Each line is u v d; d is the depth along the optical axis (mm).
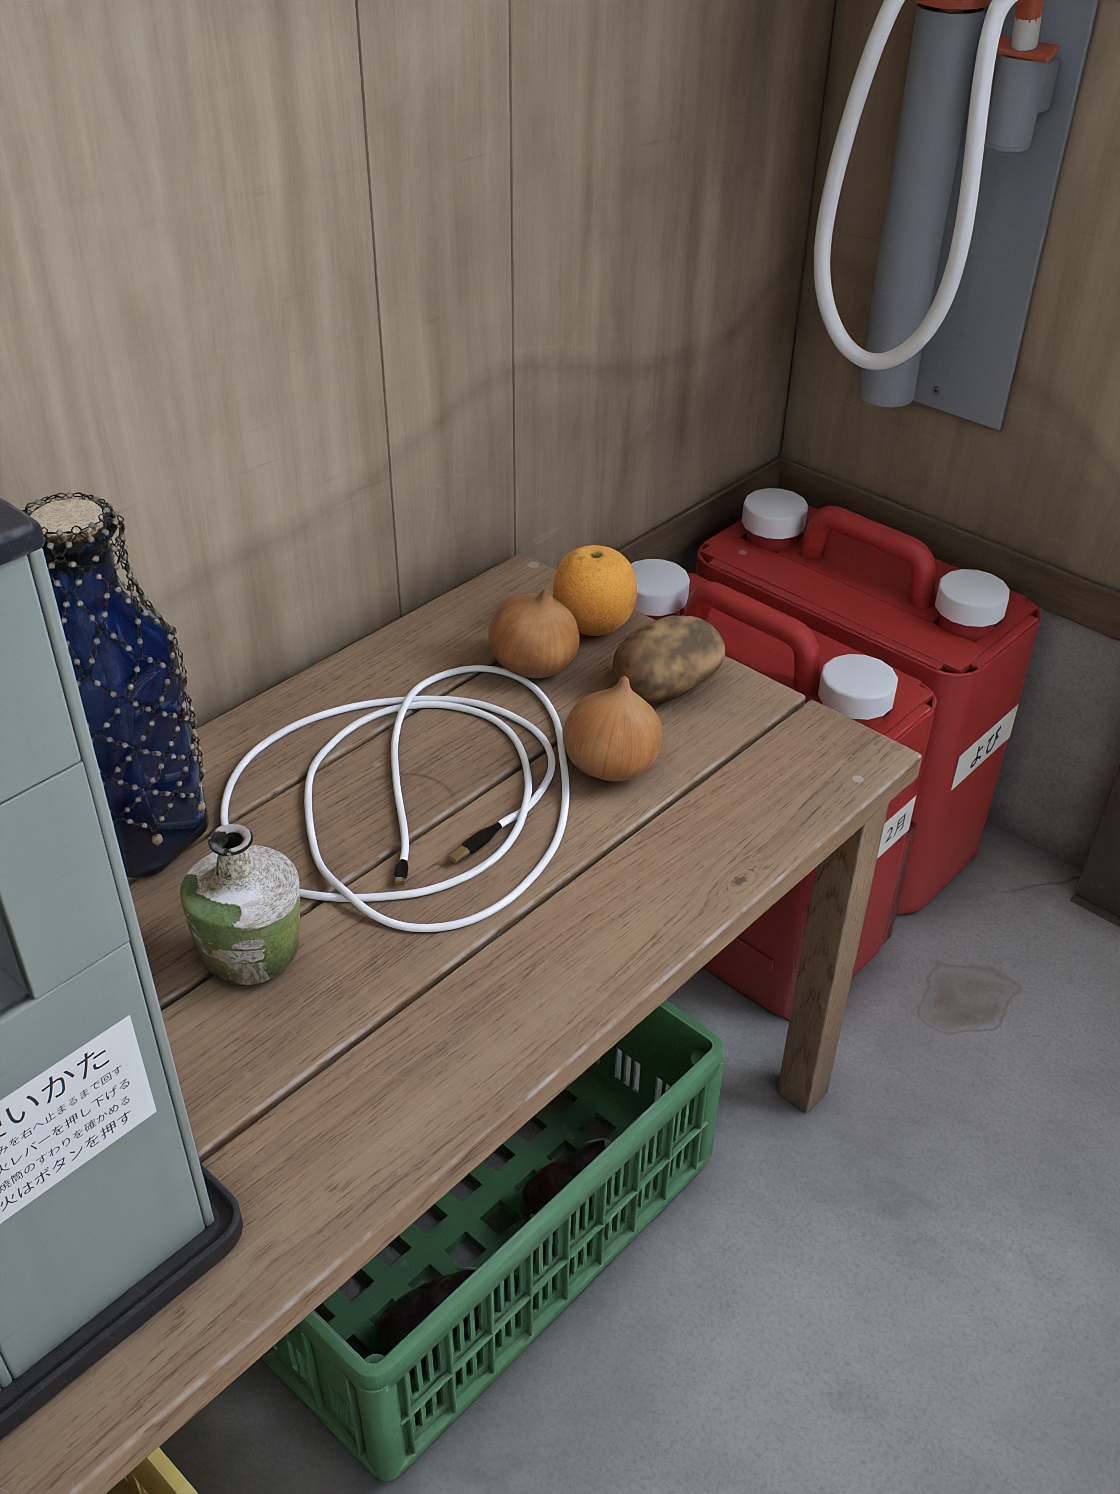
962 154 1361
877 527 1476
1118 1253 1284
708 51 1276
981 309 1422
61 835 578
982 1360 1203
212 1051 897
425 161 1088
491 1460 1133
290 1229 800
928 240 1355
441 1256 1259
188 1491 940
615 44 1185
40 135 856
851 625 1453
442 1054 897
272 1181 824
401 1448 1089
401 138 1061
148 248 944
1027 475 1480
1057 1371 1197
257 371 1057
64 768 564
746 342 1532
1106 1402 1177
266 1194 817
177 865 1028
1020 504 1502
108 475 999
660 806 1087
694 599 1398
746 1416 1164
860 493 1631
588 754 1070
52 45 838
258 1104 866
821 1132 1381
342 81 1000
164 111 909
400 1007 933
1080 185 1304
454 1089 876
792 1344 1212
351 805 1082
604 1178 1154
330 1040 905
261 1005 927
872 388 1458
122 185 910
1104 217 1302
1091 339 1365
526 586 1326
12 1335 697
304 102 984
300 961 957
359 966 954
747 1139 1374
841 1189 1332
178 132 923
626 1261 1271
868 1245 1287
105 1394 725
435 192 1109
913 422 1546
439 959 960
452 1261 1255
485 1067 890
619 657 1172
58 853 581
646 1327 1223
